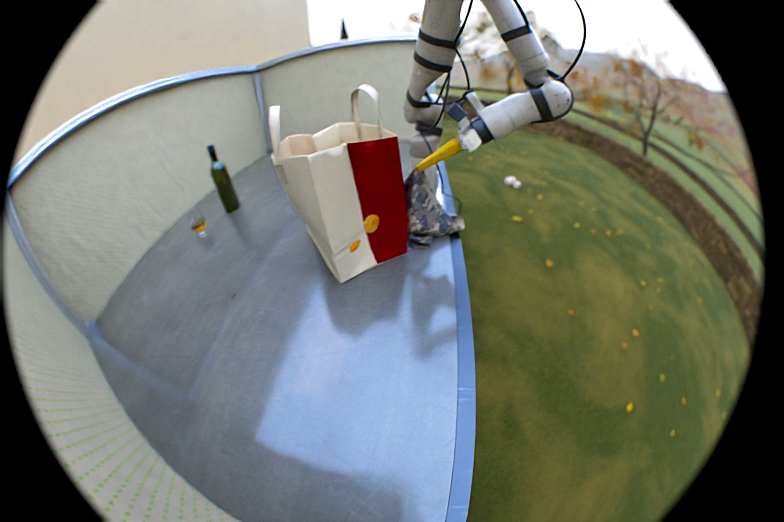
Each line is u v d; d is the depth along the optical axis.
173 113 0.614
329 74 1.121
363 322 0.391
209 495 0.125
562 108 0.261
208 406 0.251
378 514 0.153
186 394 0.257
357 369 0.325
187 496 0.092
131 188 0.505
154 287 0.467
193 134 0.796
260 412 0.261
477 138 0.365
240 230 0.657
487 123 0.345
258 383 0.299
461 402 0.274
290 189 0.356
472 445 0.221
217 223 0.718
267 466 0.196
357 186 0.388
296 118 1.360
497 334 1.192
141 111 0.422
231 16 0.663
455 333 0.361
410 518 0.146
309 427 0.252
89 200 0.287
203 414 0.237
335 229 0.383
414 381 0.305
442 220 0.541
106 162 0.332
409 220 0.518
